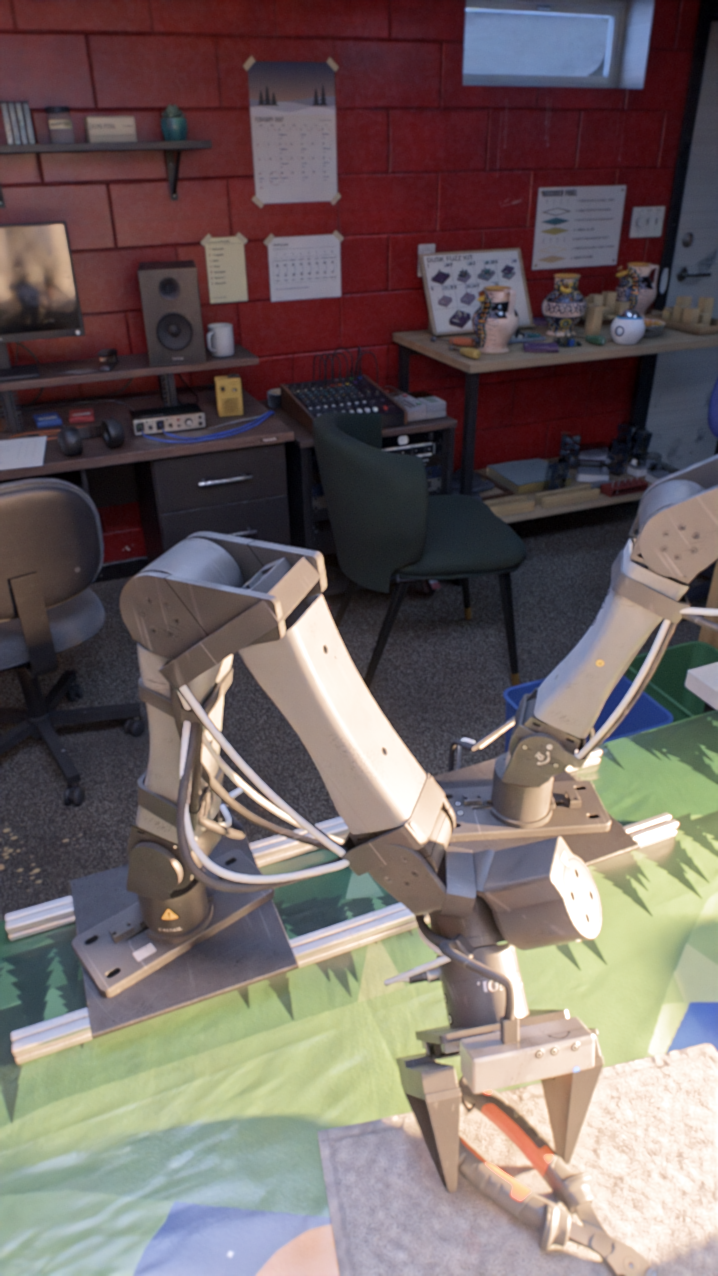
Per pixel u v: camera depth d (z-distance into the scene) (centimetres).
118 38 247.6
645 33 307.5
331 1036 71.7
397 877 60.2
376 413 249.6
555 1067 54.6
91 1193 60.8
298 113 275.5
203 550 57.7
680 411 397.7
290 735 239.1
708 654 206.6
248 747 234.6
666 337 307.7
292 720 56.9
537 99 302.3
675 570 68.9
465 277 317.0
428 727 241.2
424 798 60.6
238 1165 62.4
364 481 214.1
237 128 271.0
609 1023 72.2
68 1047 71.1
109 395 292.1
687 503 65.9
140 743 237.0
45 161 255.8
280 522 266.5
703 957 77.9
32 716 226.5
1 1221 59.2
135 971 73.6
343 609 279.4
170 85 258.3
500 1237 57.5
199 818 65.8
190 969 74.8
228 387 262.1
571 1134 59.9
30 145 232.9
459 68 287.3
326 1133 64.0
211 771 67.7
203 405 279.1
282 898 85.3
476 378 279.1
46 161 255.9
